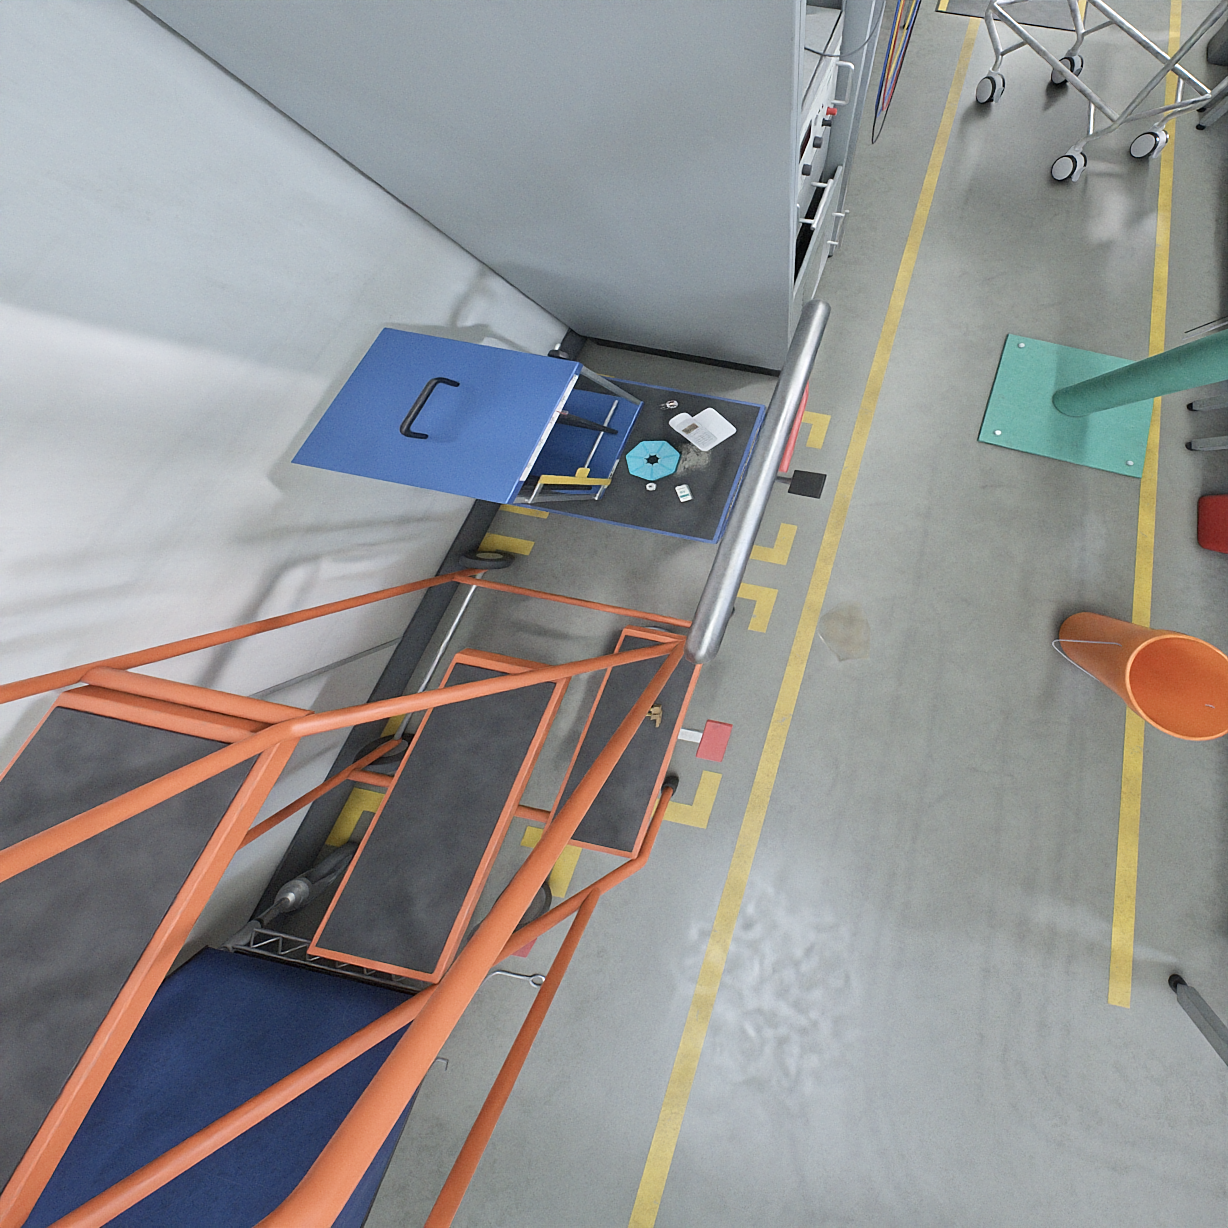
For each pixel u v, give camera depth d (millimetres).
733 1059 875
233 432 595
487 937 286
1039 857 985
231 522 624
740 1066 872
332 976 715
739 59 352
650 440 963
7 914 395
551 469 921
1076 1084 873
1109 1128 855
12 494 440
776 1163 832
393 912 578
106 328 464
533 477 845
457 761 631
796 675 1087
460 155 543
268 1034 636
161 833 415
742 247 634
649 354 1352
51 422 449
